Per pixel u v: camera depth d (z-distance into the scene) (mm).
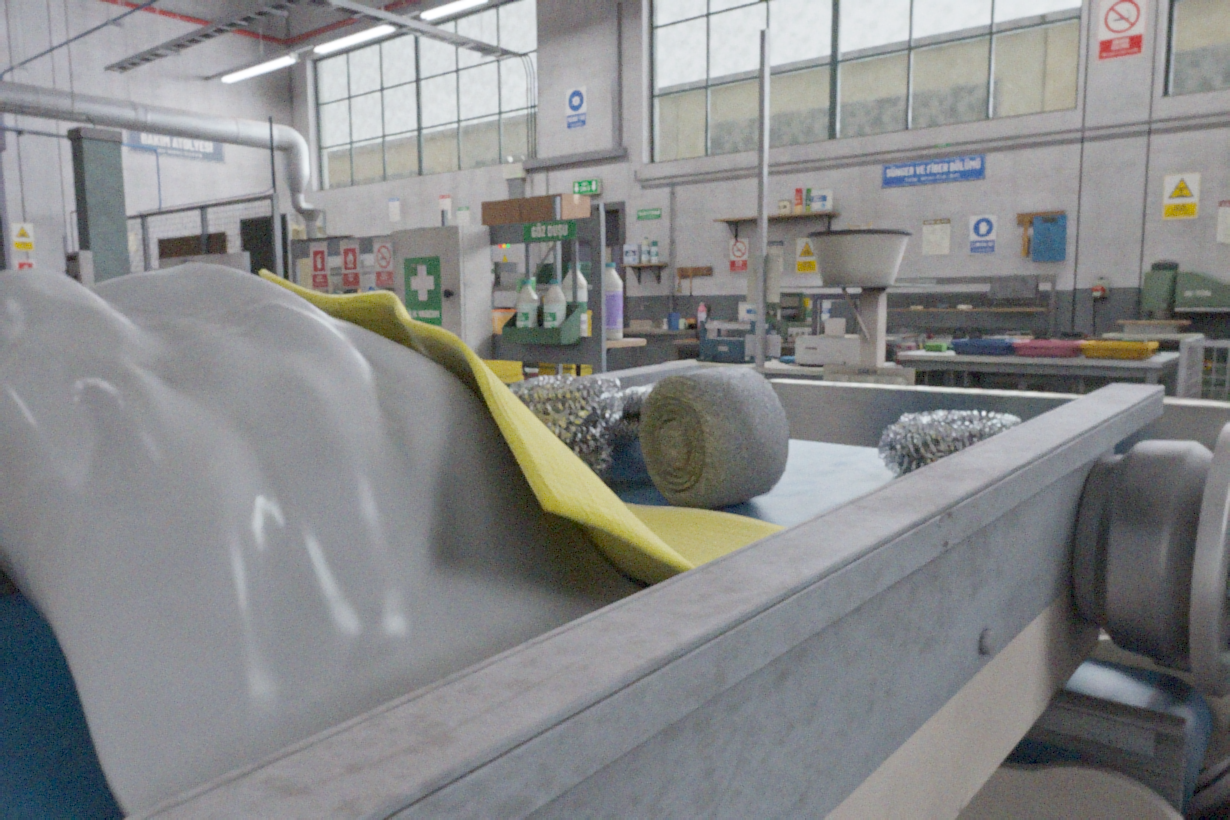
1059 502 475
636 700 178
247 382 282
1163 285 5791
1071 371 4086
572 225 2872
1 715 276
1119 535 477
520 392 534
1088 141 6250
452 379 327
